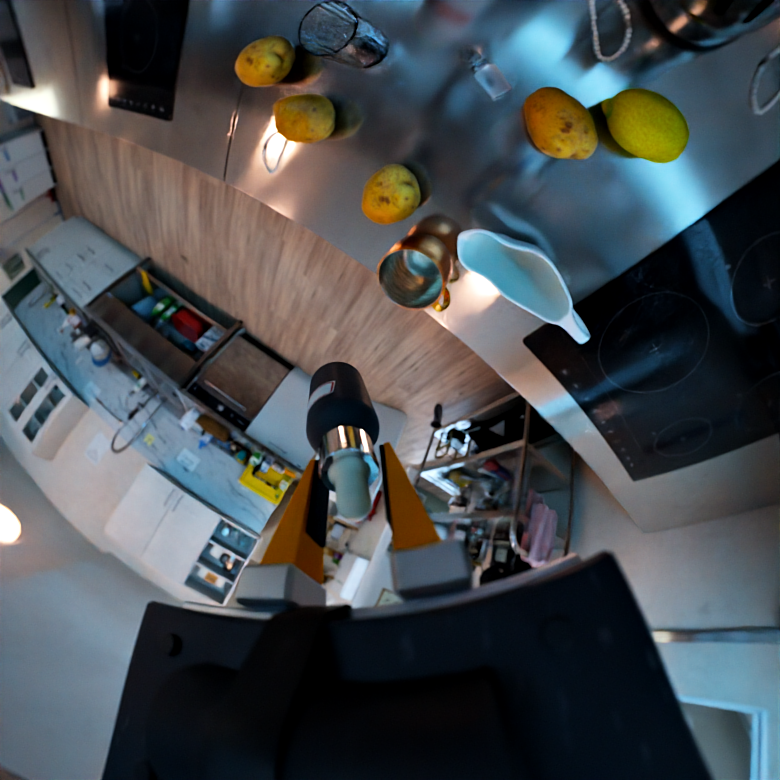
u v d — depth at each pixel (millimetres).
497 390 1654
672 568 506
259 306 1962
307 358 2261
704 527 464
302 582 61
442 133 224
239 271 1728
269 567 60
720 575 308
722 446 285
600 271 265
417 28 115
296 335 2071
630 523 797
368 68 174
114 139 903
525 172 222
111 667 492
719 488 352
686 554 482
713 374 232
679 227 154
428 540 59
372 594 3143
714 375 231
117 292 1846
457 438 1771
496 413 1470
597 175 179
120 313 1686
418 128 228
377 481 1929
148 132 280
